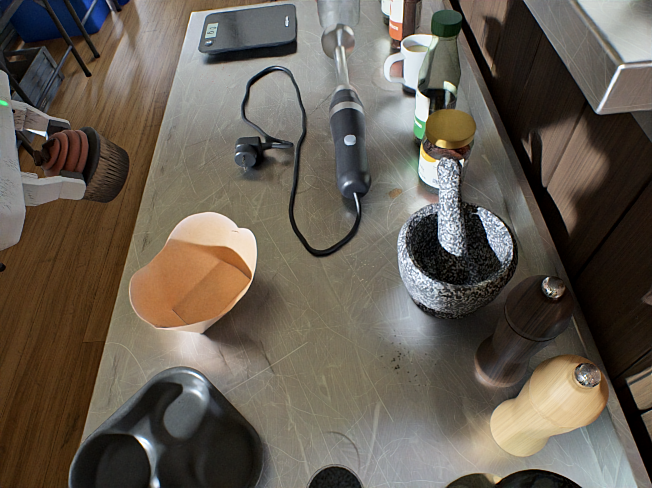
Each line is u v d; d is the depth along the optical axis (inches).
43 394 58.19
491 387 19.66
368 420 19.33
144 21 115.00
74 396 57.67
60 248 72.59
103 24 116.33
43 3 87.14
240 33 37.75
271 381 20.73
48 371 60.05
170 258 23.18
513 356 17.05
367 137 29.77
